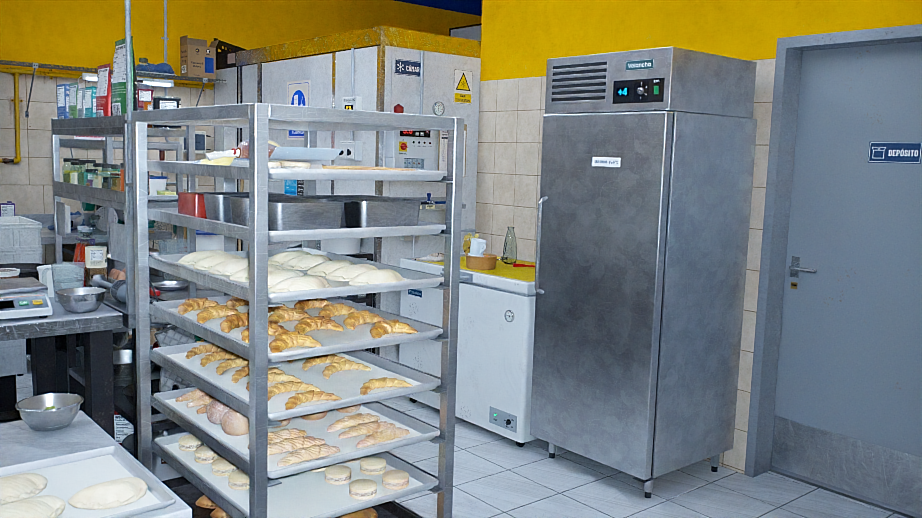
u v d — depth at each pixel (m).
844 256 3.715
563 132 3.813
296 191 5.681
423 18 7.922
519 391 4.159
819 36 3.590
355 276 1.664
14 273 3.138
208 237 3.469
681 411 3.678
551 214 3.900
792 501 3.690
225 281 1.558
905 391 3.543
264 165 1.397
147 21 6.265
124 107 2.923
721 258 3.749
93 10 6.010
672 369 3.596
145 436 1.924
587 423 3.795
